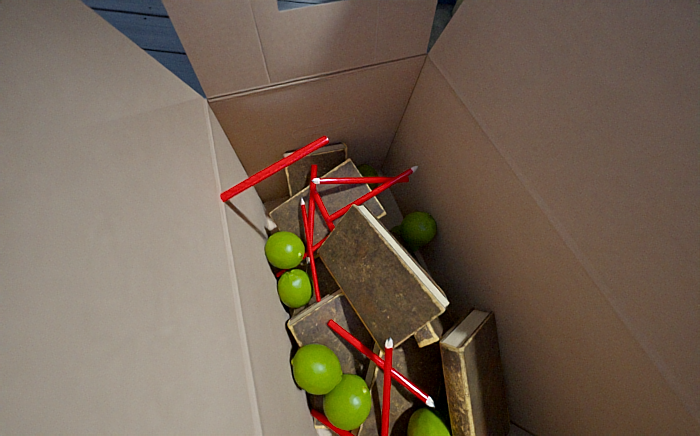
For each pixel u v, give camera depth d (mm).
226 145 342
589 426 264
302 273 417
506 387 380
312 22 276
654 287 189
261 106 334
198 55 266
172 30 846
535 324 294
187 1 234
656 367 194
